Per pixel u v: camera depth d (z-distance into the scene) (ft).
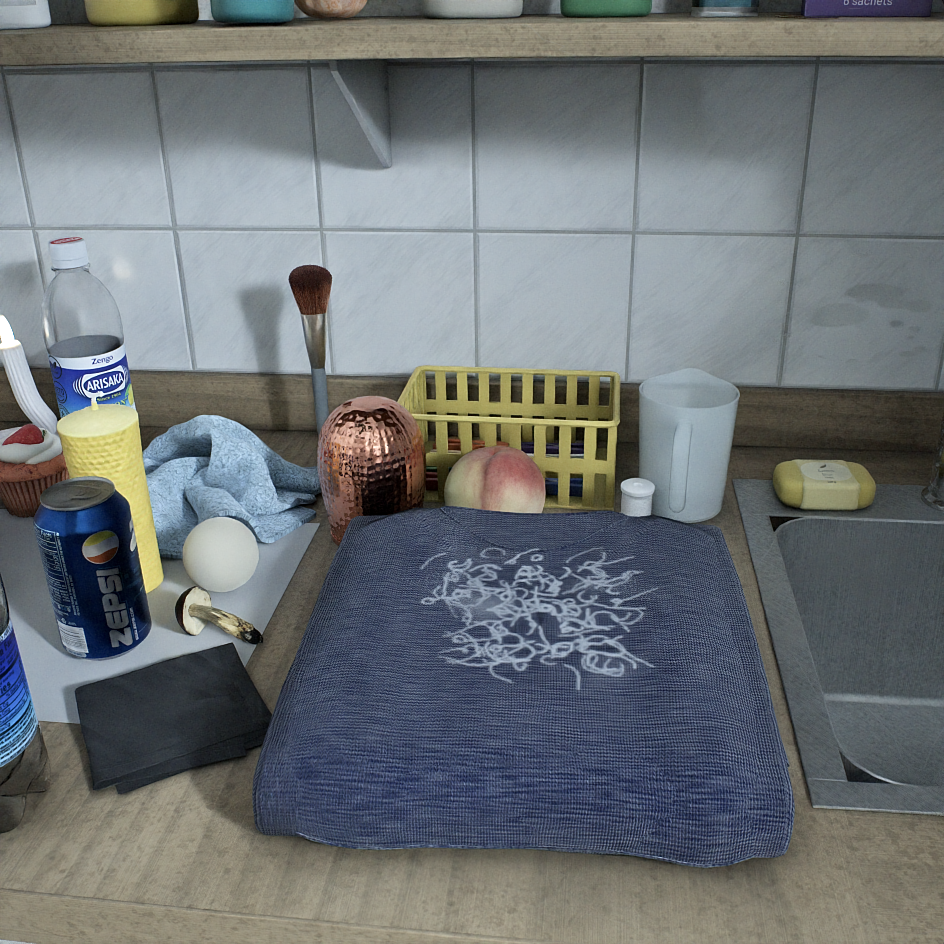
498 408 3.291
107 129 3.156
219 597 2.554
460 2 2.485
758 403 3.257
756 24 2.149
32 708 1.859
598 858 1.777
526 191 3.090
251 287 3.331
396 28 2.238
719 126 2.941
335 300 3.316
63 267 2.984
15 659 1.788
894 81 2.832
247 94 3.060
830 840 1.802
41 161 3.226
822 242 3.051
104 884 1.739
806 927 1.636
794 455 3.261
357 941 1.668
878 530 2.867
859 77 2.838
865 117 2.882
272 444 3.406
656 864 1.762
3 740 1.774
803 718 2.093
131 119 3.134
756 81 2.876
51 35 2.331
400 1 2.905
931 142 2.890
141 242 3.307
